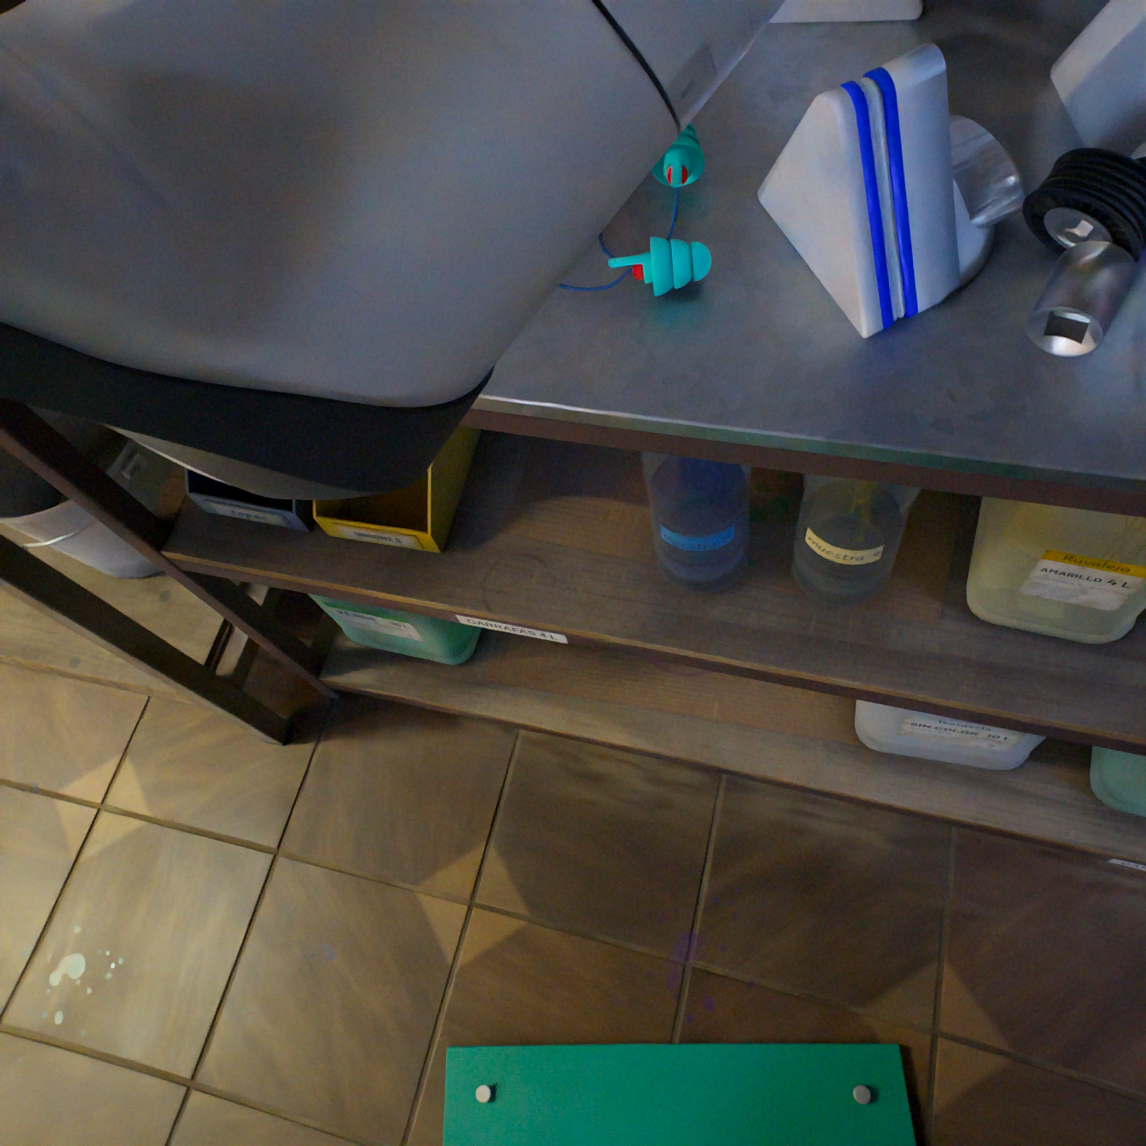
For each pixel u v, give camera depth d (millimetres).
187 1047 1243
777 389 494
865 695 819
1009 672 782
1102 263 454
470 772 1334
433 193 152
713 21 159
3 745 1468
